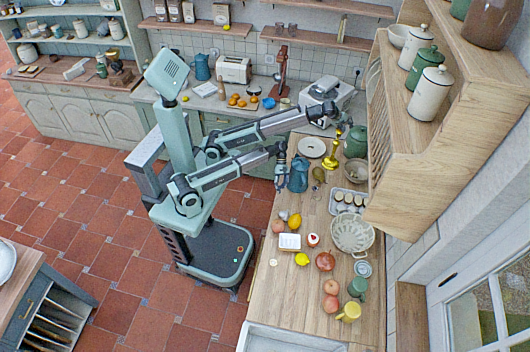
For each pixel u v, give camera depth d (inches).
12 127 137.67
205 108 91.78
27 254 57.49
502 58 25.57
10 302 50.66
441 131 28.69
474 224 32.61
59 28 97.62
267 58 98.51
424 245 41.92
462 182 33.23
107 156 125.42
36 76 104.16
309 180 73.09
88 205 108.81
